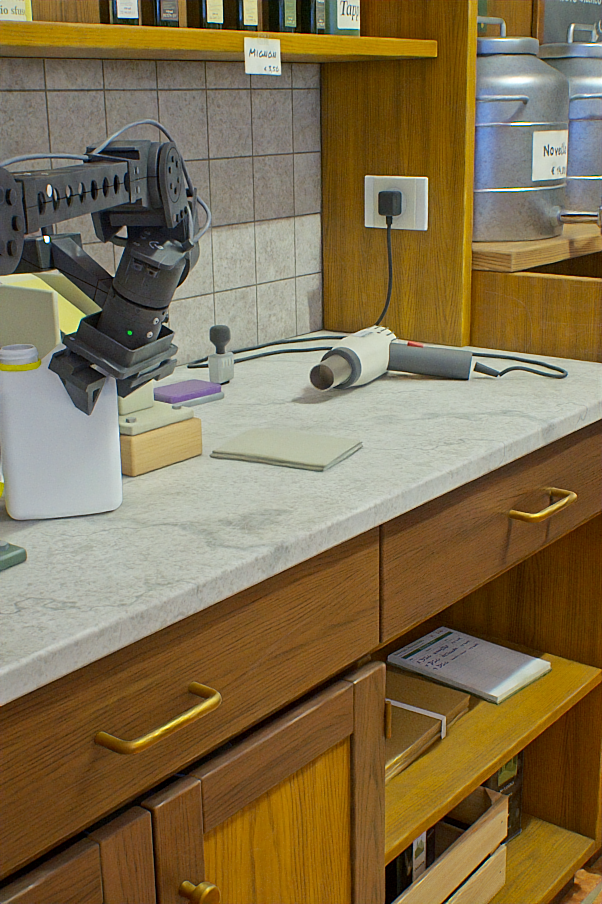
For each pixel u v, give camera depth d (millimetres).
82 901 1004
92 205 911
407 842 1481
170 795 1077
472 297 1960
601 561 1852
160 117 1749
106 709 987
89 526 1168
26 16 1380
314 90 2011
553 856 1938
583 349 1858
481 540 1449
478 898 1786
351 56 1737
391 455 1383
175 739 1063
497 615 1998
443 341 1985
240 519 1180
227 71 1842
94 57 1607
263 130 1928
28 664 894
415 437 1454
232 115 1867
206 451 1411
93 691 972
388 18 1908
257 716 1152
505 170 1974
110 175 949
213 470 1338
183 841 1095
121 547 1111
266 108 1925
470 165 1892
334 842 1313
